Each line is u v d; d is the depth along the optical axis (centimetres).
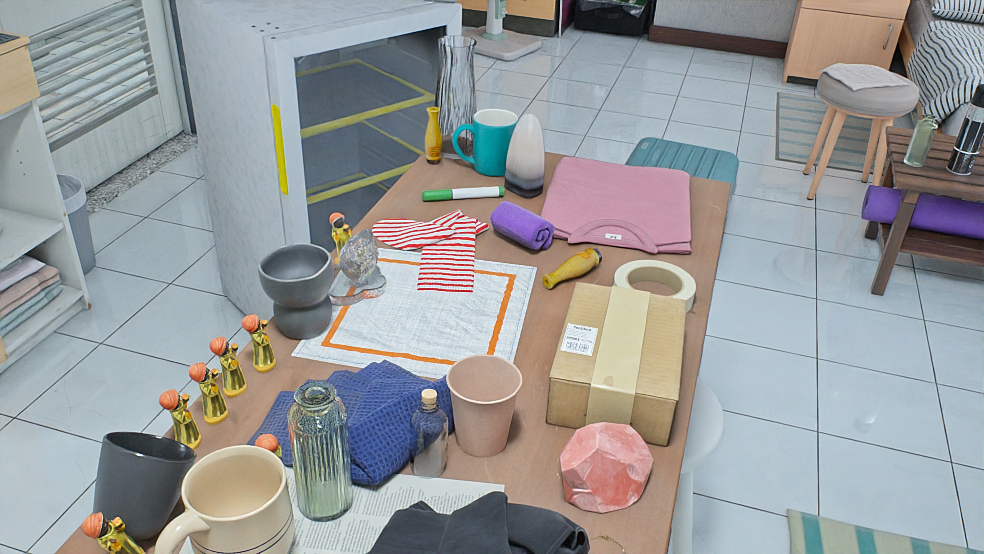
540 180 142.1
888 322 245.2
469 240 129.1
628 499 87.2
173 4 304.3
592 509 86.4
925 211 253.8
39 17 253.3
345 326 110.8
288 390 100.2
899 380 223.4
